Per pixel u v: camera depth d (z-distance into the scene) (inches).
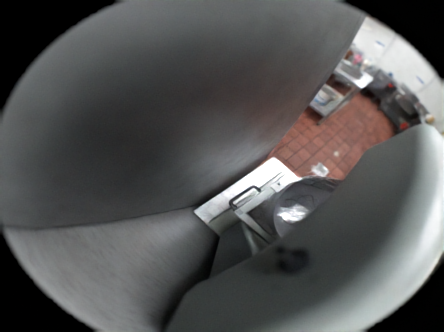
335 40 3.10
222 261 11.09
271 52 3.43
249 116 8.18
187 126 5.47
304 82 7.49
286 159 56.60
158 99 3.29
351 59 47.70
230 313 2.30
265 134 14.69
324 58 5.08
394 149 4.48
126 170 5.18
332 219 4.99
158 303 4.34
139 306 3.12
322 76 7.86
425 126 2.27
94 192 4.51
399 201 2.38
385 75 36.79
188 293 4.94
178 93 3.54
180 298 6.10
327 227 4.73
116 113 2.72
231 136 9.49
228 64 3.35
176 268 9.94
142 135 4.20
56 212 2.94
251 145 15.34
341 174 54.74
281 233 20.50
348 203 5.06
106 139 3.17
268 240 16.98
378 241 2.02
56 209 2.89
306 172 55.05
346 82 58.06
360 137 60.76
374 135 61.82
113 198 6.12
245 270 5.29
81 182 3.50
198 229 24.69
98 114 2.31
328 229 4.55
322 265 2.86
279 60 4.12
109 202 6.10
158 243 11.75
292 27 2.06
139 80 2.30
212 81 3.82
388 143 5.47
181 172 9.67
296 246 4.98
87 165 3.26
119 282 4.14
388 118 68.48
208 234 26.36
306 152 57.52
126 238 8.67
